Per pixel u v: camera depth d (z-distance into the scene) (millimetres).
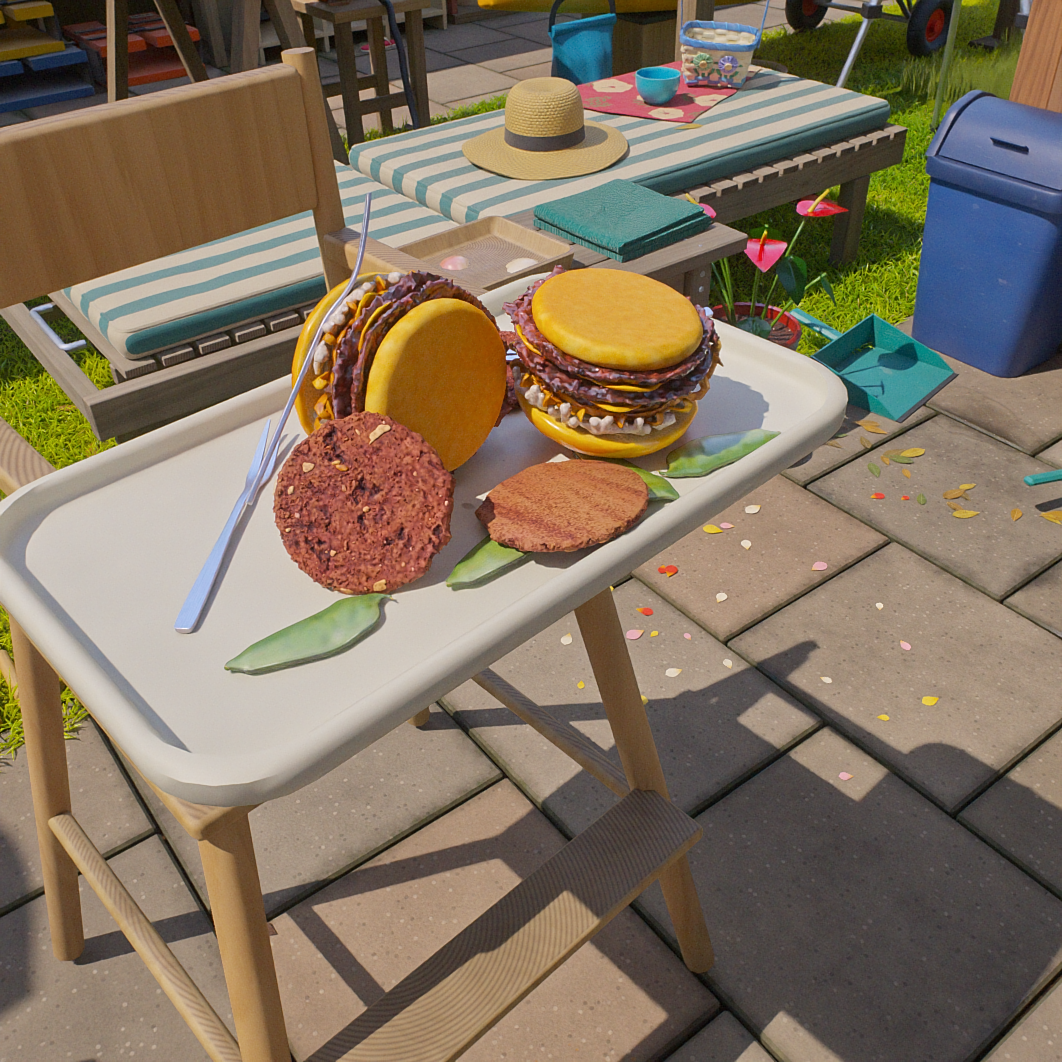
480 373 570
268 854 1308
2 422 670
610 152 2187
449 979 836
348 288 545
